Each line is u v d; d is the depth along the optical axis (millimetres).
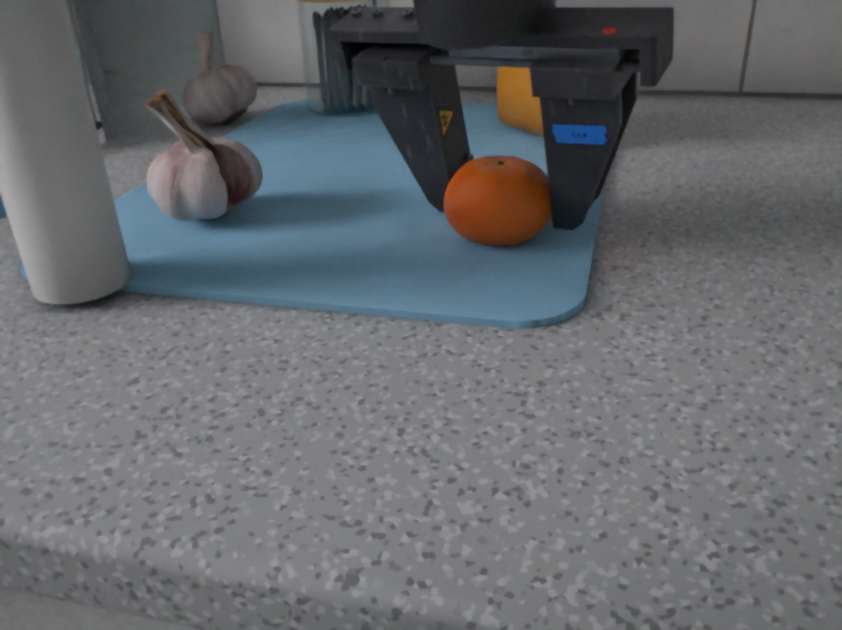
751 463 225
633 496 215
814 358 274
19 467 236
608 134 314
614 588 187
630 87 319
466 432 243
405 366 279
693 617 179
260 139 541
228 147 392
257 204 424
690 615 179
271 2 673
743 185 433
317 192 438
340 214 406
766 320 299
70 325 315
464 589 188
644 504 212
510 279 331
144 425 252
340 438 243
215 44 713
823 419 242
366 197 428
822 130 523
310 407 258
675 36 605
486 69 654
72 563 212
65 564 213
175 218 387
